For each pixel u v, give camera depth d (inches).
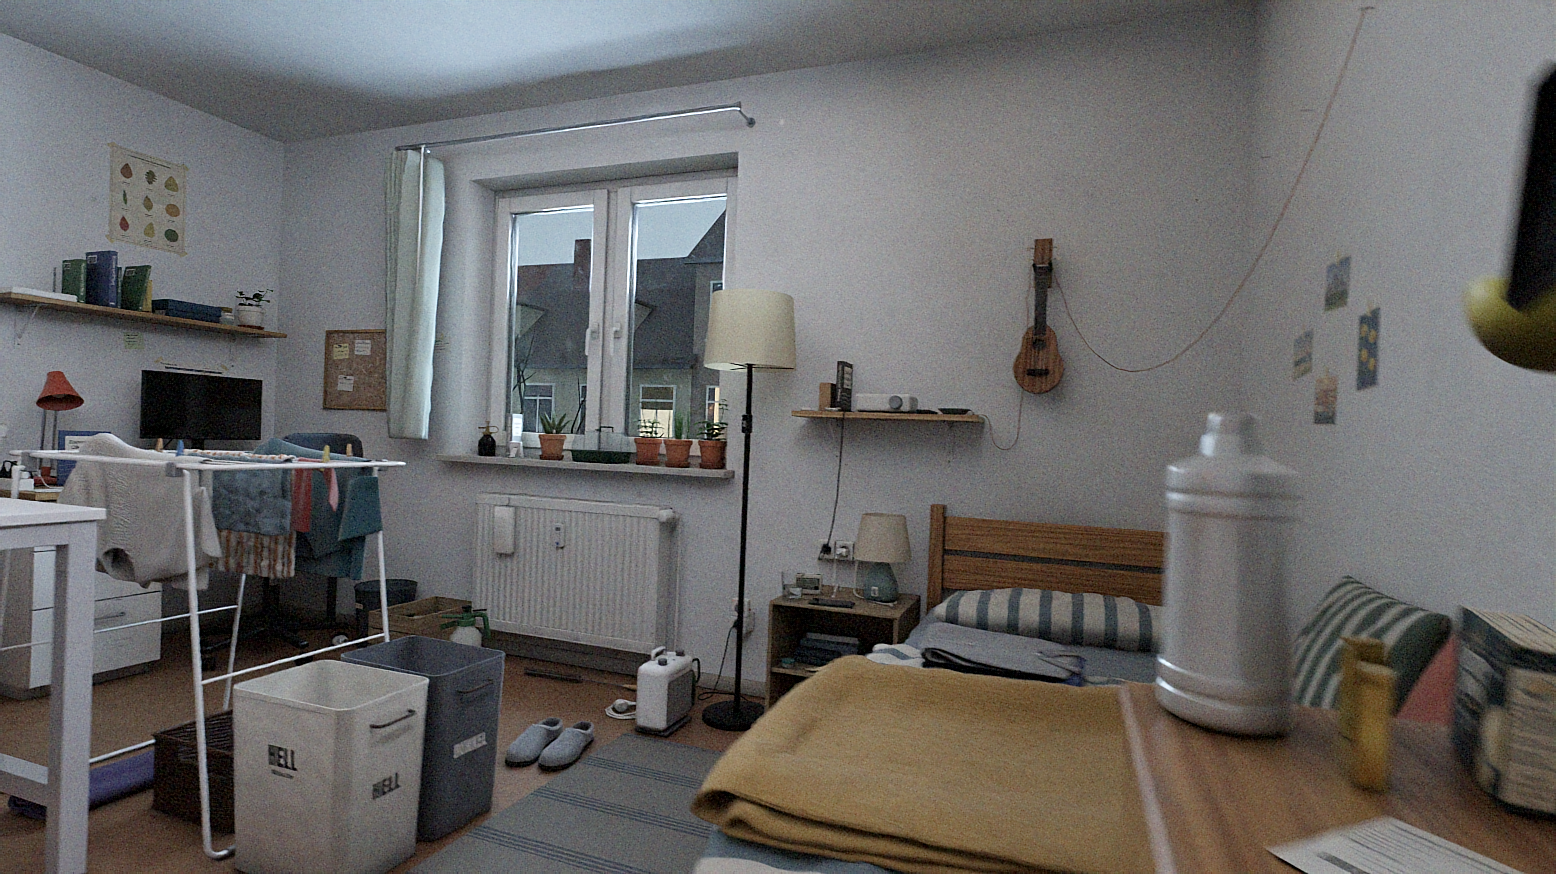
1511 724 15.22
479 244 140.50
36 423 119.39
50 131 119.55
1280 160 79.52
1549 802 14.90
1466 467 39.88
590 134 128.28
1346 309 58.42
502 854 70.03
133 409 131.68
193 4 103.80
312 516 88.18
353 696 73.39
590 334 134.60
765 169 116.87
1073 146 101.13
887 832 31.35
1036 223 102.72
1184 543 19.72
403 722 67.31
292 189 153.63
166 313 130.59
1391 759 17.80
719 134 119.70
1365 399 53.90
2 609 75.16
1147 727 19.25
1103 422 99.58
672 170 128.33
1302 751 18.07
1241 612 18.70
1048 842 30.67
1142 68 98.22
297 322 152.85
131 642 112.78
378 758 65.00
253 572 84.54
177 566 71.88
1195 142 96.00
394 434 132.32
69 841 62.73
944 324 107.01
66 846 62.55
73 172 122.50
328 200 150.01
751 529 117.29
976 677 47.21
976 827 31.49
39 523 59.75
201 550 72.68
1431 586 43.11
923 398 107.99
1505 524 36.14
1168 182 97.06
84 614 63.07
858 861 31.07
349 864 62.98
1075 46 101.12
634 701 112.14
